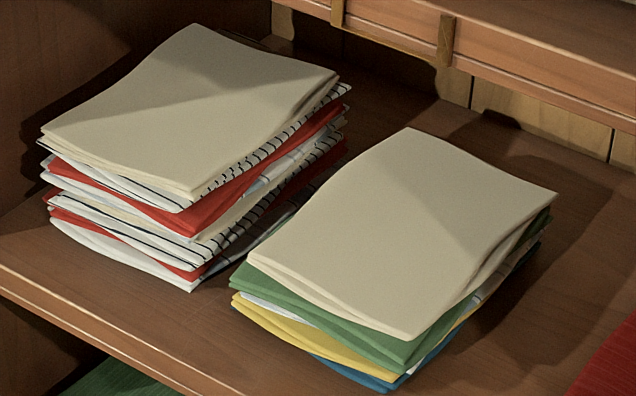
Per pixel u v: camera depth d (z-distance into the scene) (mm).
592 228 1178
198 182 1053
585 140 1258
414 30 755
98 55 1192
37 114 1153
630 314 1083
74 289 1093
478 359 1047
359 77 1353
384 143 1164
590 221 1185
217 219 1094
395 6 754
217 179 1077
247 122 1116
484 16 732
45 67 1139
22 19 1092
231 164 1074
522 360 1047
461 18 733
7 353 1243
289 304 1027
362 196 1103
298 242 1056
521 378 1032
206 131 1104
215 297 1092
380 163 1140
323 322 1013
